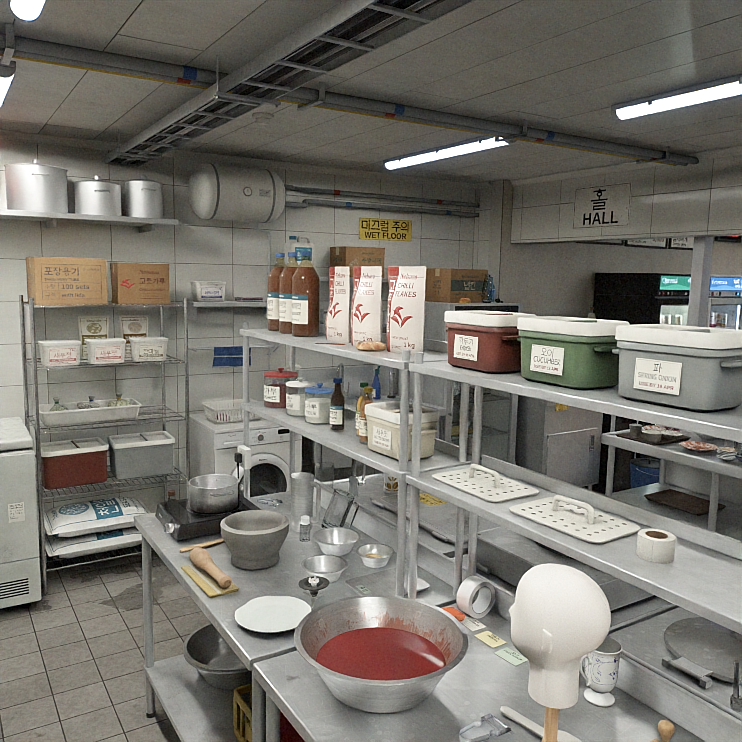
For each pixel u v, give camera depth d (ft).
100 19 7.224
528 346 5.086
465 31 7.364
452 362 5.874
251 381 16.454
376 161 15.807
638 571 4.264
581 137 12.194
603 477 19.235
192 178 14.560
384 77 9.122
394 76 9.068
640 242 21.484
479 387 6.459
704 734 4.796
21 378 13.824
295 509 8.523
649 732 4.882
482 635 6.155
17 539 11.873
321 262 17.042
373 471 18.653
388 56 8.251
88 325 13.775
